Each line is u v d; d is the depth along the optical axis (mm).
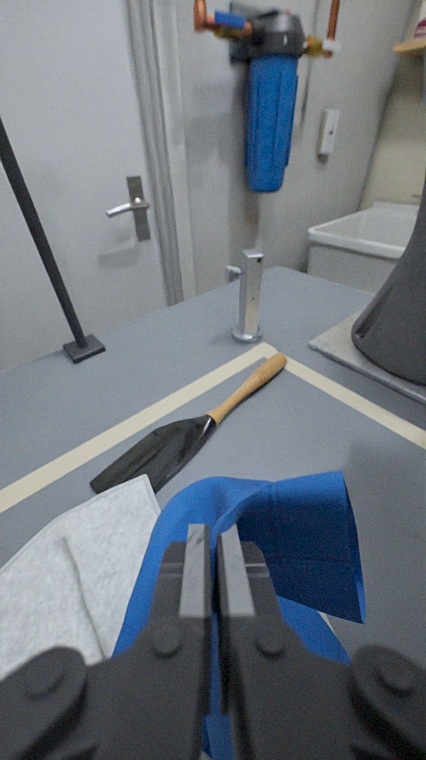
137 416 384
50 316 732
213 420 346
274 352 484
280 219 1054
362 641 204
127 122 636
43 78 514
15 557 255
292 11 700
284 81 635
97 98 580
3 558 256
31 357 750
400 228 1211
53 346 775
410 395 387
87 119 586
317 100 895
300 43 602
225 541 79
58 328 760
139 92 622
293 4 693
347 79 935
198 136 702
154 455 330
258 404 392
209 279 964
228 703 55
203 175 763
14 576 243
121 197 706
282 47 592
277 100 655
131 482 301
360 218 1279
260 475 310
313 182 1076
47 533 269
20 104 511
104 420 381
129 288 843
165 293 940
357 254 973
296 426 360
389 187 1265
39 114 534
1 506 294
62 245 671
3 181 548
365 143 1175
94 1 507
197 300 653
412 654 198
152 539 235
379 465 313
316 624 201
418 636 205
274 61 612
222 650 55
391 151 1200
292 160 950
